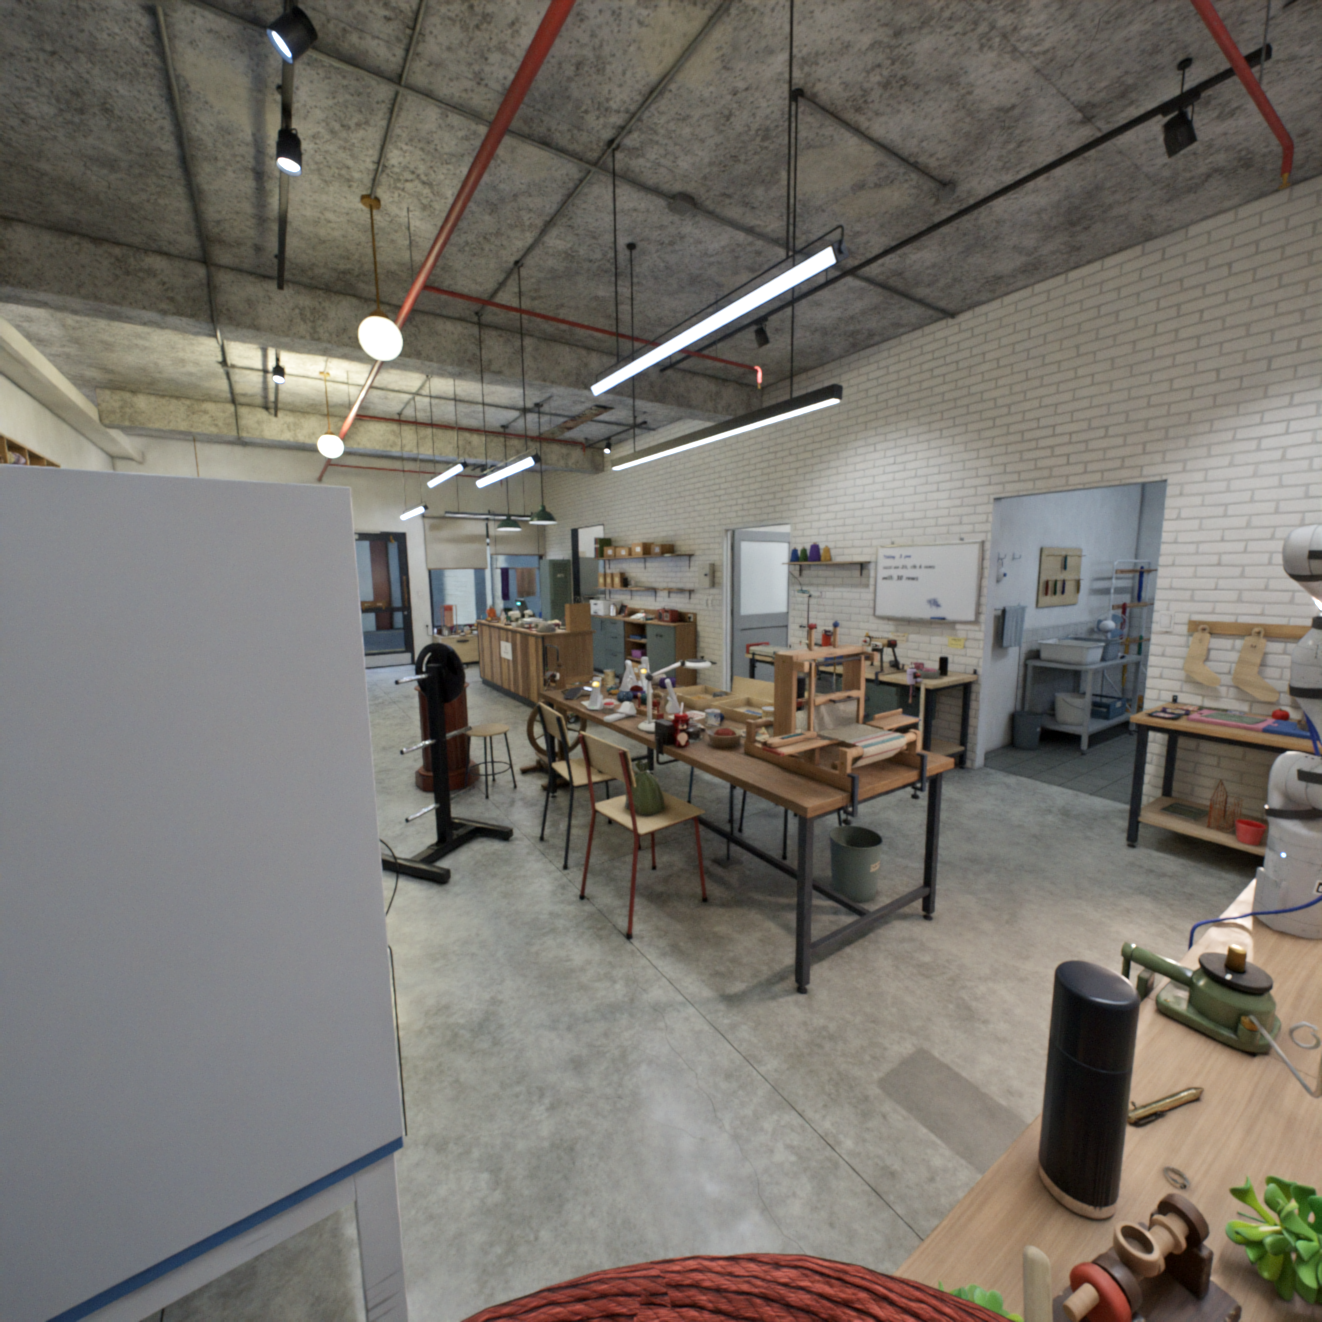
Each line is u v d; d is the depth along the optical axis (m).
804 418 5.624
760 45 2.107
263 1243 0.697
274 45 1.793
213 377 5.558
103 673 0.551
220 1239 0.662
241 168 2.714
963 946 2.402
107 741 0.558
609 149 2.597
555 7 1.505
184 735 0.591
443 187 2.862
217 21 1.994
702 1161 1.537
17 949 0.537
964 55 2.156
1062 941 2.427
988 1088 1.744
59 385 4.729
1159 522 6.088
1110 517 5.819
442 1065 1.846
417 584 9.936
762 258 3.542
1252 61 2.039
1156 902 2.703
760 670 7.297
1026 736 4.964
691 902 2.741
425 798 4.048
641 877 2.971
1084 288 3.670
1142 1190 0.642
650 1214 1.411
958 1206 0.628
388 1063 0.744
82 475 0.529
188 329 3.665
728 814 3.730
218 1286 1.277
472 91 2.295
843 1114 1.666
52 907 0.548
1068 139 2.584
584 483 9.562
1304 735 2.715
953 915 2.617
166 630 0.574
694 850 3.253
